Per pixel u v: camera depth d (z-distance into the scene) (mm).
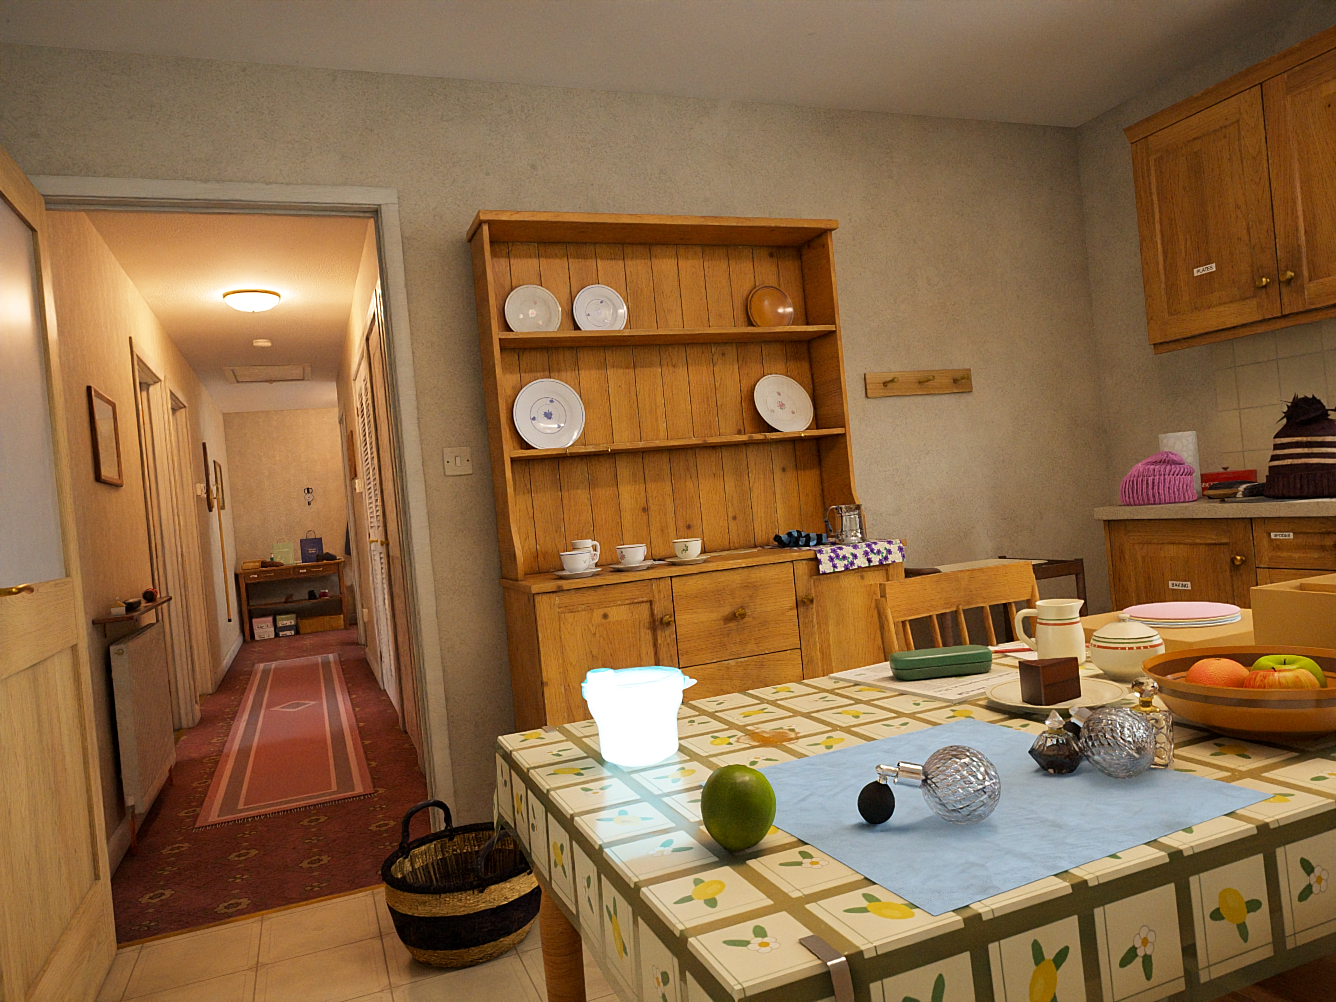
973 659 1439
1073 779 947
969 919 685
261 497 10049
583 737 1318
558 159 2978
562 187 2980
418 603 2768
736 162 3214
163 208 2596
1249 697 968
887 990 647
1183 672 1172
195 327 5863
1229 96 2848
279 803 3679
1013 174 3666
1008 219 3650
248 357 7006
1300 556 2492
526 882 2228
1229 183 2874
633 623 2552
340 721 5131
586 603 2503
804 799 963
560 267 2932
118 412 4025
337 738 4722
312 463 10251
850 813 910
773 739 1204
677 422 3064
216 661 6989
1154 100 3446
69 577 2337
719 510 3110
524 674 2659
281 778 4052
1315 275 2665
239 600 9799
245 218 3945
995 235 3623
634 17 2603
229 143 2623
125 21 2386
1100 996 1333
